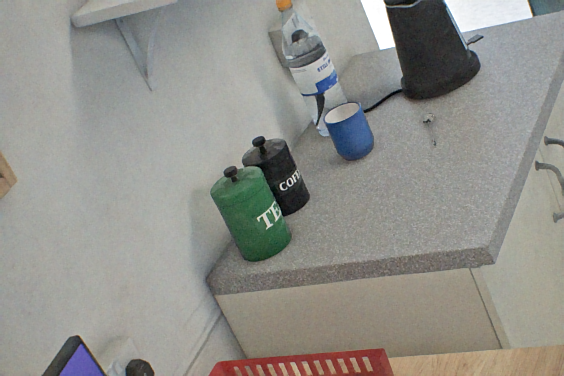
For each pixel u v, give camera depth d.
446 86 2.558
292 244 2.264
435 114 2.504
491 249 2.017
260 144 2.328
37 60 1.948
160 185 2.197
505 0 4.248
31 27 1.946
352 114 2.488
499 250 2.050
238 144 2.447
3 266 1.822
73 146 1.999
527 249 2.263
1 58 1.876
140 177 2.148
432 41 2.529
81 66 2.043
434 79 2.564
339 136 2.431
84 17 2.019
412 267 2.088
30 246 1.879
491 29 2.769
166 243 2.190
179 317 2.196
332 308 2.210
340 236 2.221
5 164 1.823
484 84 2.537
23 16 1.932
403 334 2.189
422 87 2.584
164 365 2.139
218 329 2.301
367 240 2.171
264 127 2.546
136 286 2.098
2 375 1.792
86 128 2.034
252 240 2.232
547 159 2.437
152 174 2.180
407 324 2.171
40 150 1.927
